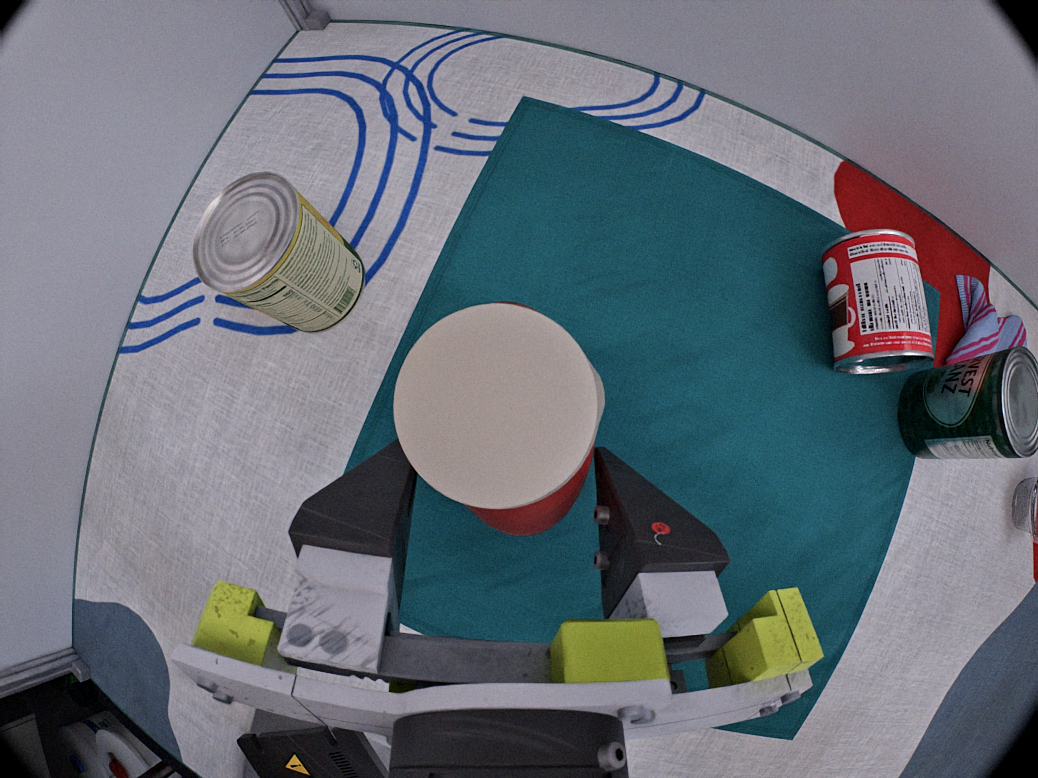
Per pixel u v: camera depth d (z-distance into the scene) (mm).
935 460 262
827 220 293
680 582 106
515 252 307
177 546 302
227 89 328
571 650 83
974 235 265
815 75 239
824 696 246
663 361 290
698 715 88
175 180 325
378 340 308
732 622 263
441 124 327
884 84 206
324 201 327
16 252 190
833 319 255
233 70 321
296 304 256
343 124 336
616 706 74
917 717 227
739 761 245
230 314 322
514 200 312
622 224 304
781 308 288
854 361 248
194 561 299
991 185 205
